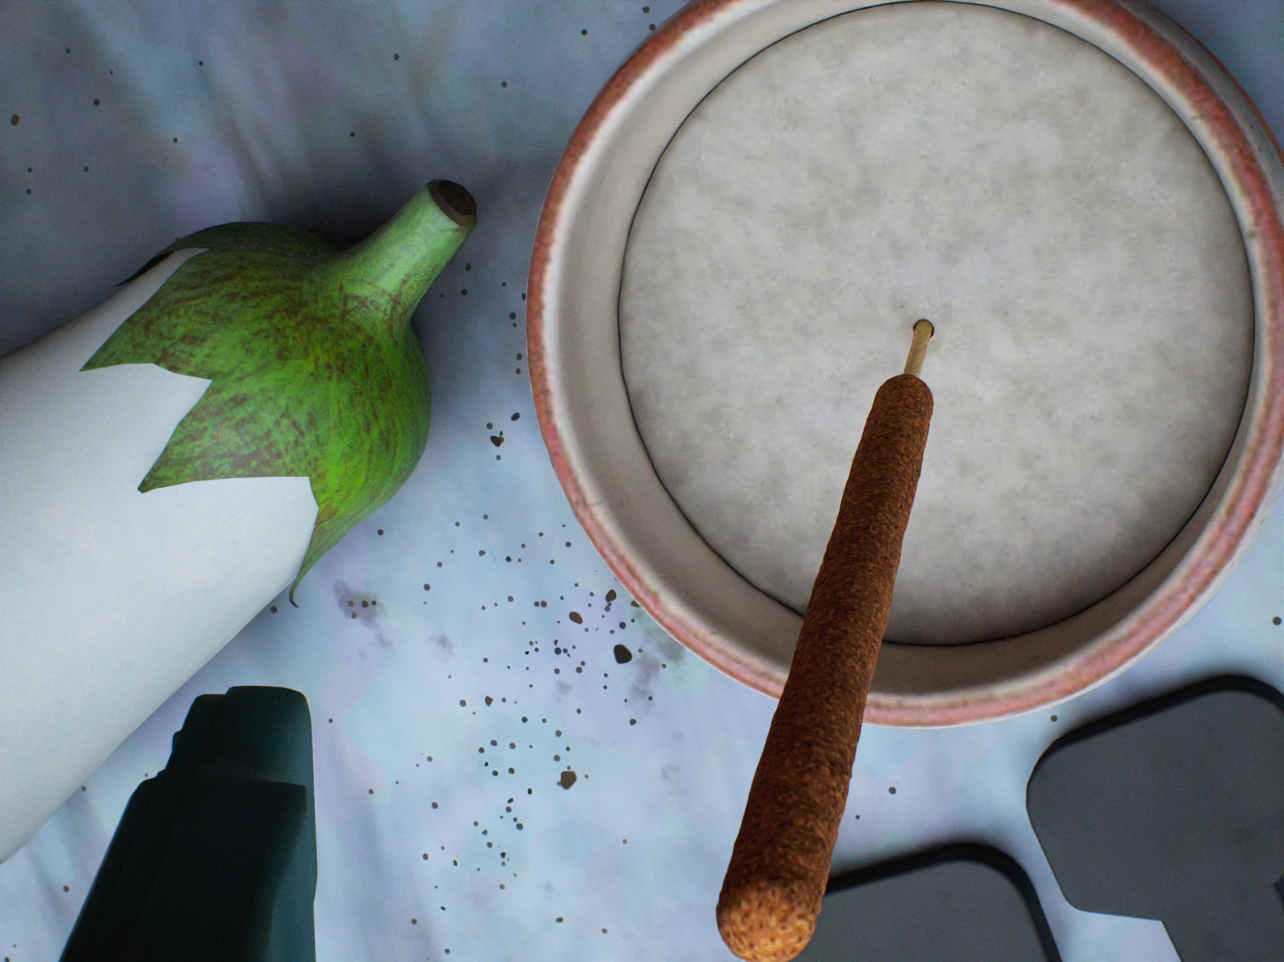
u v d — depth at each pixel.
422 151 0.351
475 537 0.358
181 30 0.361
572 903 0.363
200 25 0.360
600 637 0.354
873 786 0.343
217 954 0.174
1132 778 0.322
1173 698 0.321
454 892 0.369
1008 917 0.331
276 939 0.185
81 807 0.390
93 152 0.370
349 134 0.355
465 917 0.369
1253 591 0.320
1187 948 0.323
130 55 0.365
